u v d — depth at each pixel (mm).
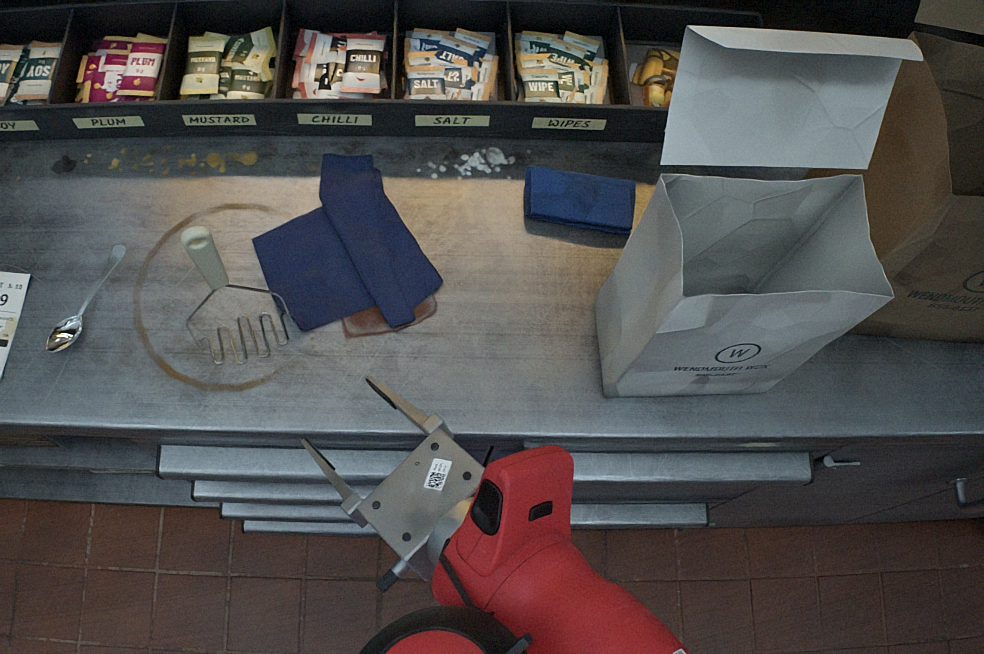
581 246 910
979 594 1614
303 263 898
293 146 958
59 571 1650
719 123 609
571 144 958
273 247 901
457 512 530
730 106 600
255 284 895
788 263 780
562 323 877
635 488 1110
